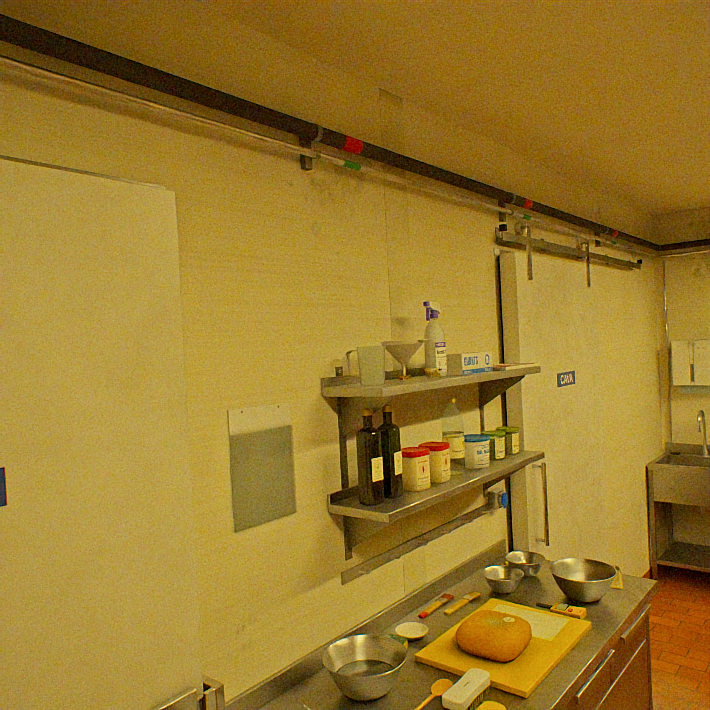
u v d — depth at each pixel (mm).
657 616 4034
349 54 1944
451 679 1778
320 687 1772
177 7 1565
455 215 2587
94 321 1275
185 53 1580
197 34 1610
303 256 1887
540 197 3262
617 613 2143
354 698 1682
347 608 1995
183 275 1556
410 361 2304
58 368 1216
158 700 1362
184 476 1429
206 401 1599
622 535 4136
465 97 2334
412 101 2346
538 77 2189
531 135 2812
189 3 1594
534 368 2572
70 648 1218
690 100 2483
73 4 1359
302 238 1886
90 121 1381
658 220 4907
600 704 1976
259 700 1684
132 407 1334
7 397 1143
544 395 2999
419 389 1919
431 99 2337
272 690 1721
